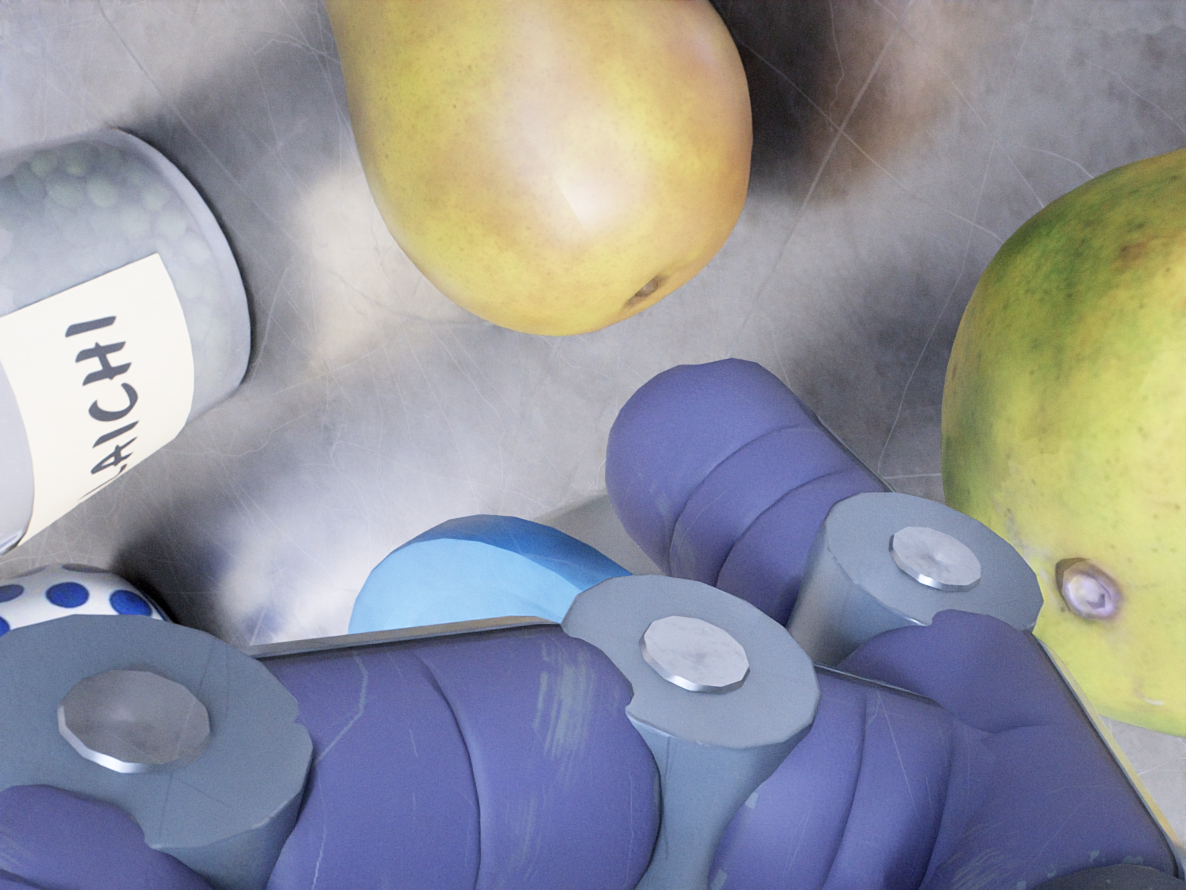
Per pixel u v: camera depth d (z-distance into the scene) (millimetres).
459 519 347
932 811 148
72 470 419
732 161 313
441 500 442
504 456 422
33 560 564
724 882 149
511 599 339
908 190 329
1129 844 147
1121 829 148
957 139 319
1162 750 354
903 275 338
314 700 129
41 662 123
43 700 121
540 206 300
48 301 404
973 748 151
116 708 122
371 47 305
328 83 398
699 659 147
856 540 167
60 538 549
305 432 459
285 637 506
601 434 401
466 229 305
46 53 448
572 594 325
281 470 472
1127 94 298
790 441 176
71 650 125
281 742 125
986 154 317
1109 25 294
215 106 422
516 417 414
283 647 136
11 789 115
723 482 175
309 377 448
